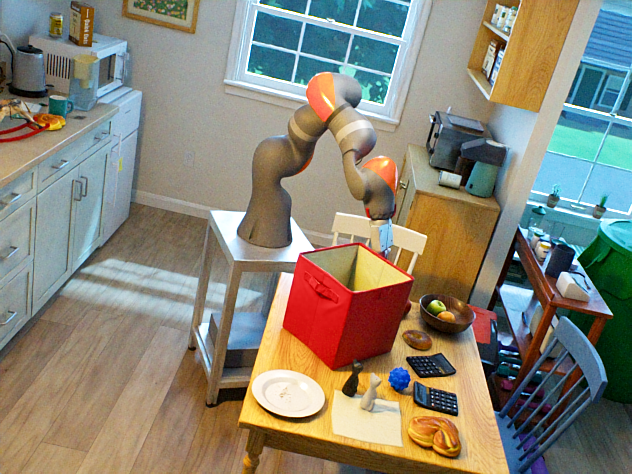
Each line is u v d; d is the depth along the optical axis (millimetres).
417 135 4378
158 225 4438
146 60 4286
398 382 2030
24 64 3255
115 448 2604
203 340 3120
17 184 2617
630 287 3472
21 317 2964
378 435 1854
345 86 2383
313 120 2501
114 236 4163
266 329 2210
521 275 4285
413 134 4376
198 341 3123
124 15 4159
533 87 3239
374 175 2223
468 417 2023
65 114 3127
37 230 2894
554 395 3649
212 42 4215
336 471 2759
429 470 1875
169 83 4337
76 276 3652
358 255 2316
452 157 3856
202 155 4523
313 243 4725
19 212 2679
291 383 1972
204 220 4669
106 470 2497
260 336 3072
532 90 3245
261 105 4359
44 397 2767
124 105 3731
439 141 3822
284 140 2680
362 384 2053
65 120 3131
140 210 4583
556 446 3243
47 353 3021
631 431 3502
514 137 3618
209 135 4463
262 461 2717
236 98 4351
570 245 4427
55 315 3291
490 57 3901
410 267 2902
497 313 4350
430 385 2130
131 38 4235
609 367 3659
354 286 2345
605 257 3589
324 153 4465
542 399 3365
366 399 1929
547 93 3242
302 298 2142
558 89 3231
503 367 3458
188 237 4378
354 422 1882
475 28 4085
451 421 1919
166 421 2800
